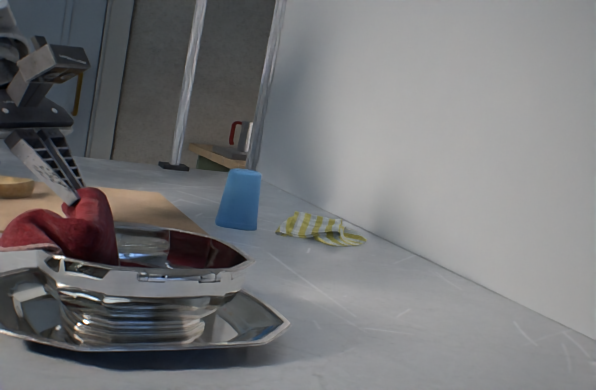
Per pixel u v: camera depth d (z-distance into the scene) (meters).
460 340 0.770
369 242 1.237
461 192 1.105
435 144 1.182
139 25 2.800
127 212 1.167
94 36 2.752
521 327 0.855
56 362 0.564
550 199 0.936
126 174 1.603
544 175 0.951
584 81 0.909
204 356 0.619
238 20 2.939
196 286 0.620
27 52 0.753
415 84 1.257
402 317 0.822
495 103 1.058
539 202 0.953
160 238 0.754
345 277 0.968
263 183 1.797
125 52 2.789
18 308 0.659
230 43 2.947
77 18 2.717
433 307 0.884
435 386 0.630
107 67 2.776
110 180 1.487
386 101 1.340
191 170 1.839
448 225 1.124
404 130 1.272
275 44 1.865
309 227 1.246
